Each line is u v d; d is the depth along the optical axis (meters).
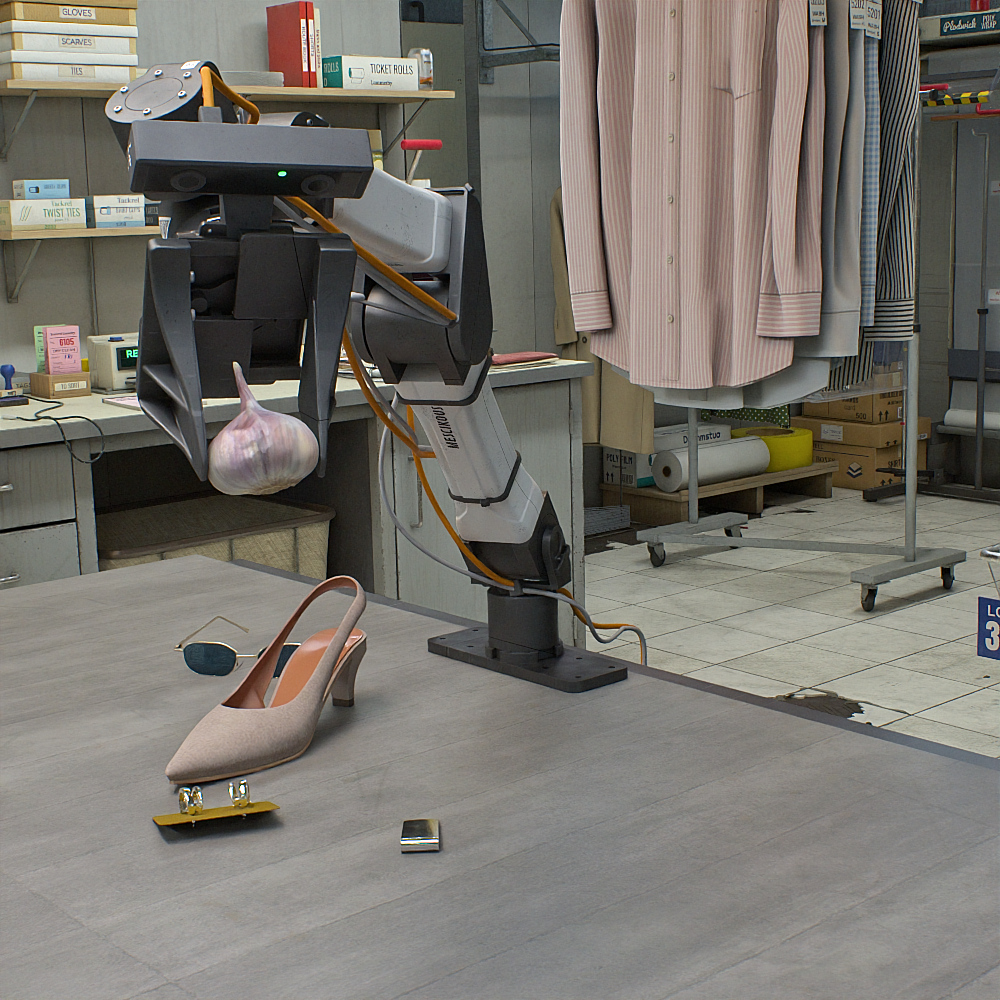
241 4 4.258
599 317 2.592
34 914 0.975
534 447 4.131
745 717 1.304
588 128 2.552
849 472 7.324
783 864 1.017
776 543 5.665
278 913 0.967
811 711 1.324
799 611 5.232
